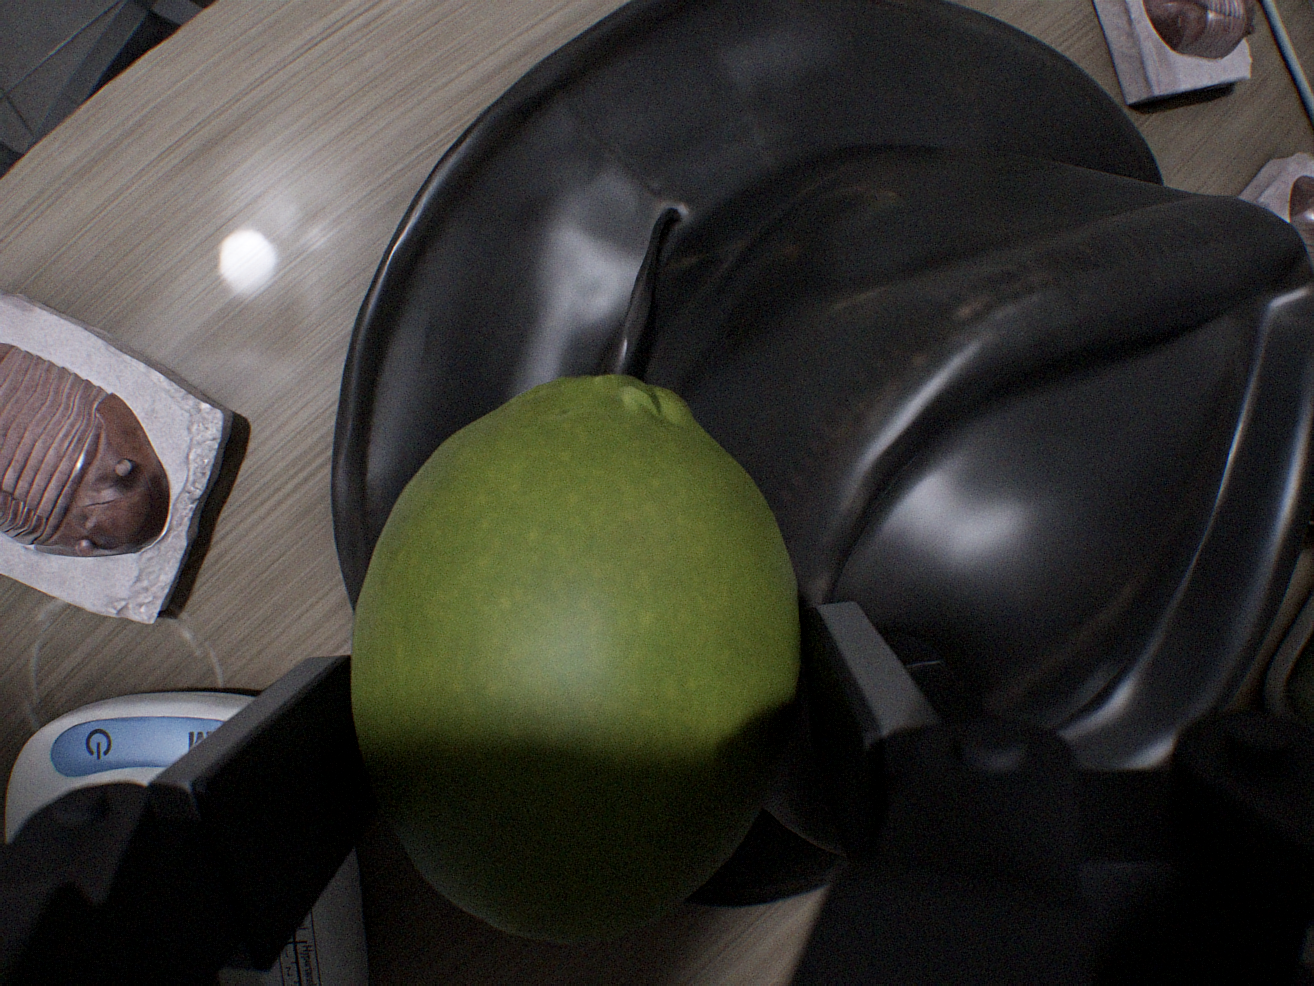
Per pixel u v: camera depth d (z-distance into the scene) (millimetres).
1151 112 296
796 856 269
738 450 143
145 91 187
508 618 68
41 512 163
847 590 147
